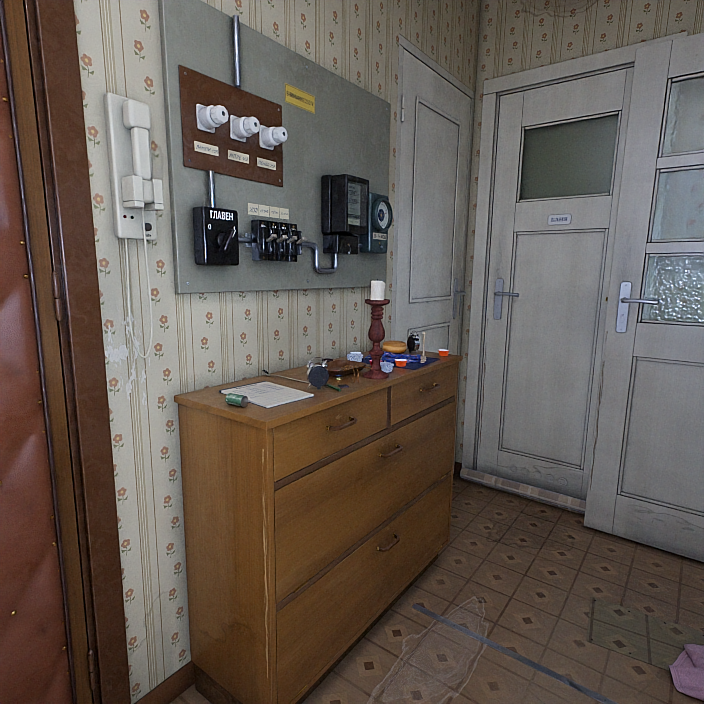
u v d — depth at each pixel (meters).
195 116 1.126
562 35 2.128
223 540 1.141
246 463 1.048
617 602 1.692
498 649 1.472
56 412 0.978
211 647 1.237
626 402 2.006
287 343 1.501
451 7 2.093
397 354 1.684
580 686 1.347
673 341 1.879
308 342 1.581
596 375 2.229
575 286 2.243
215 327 1.270
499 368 2.506
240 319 1.336
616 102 2.042
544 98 2.207
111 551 1.094
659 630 1.563
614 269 1.966
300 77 1.389
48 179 0.917
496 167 2.377
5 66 0.843
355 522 1.313
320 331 1.625
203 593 1.226
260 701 1.136
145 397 1.130
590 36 2.066
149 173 1.008
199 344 1.235
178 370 1.194
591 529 2.165
